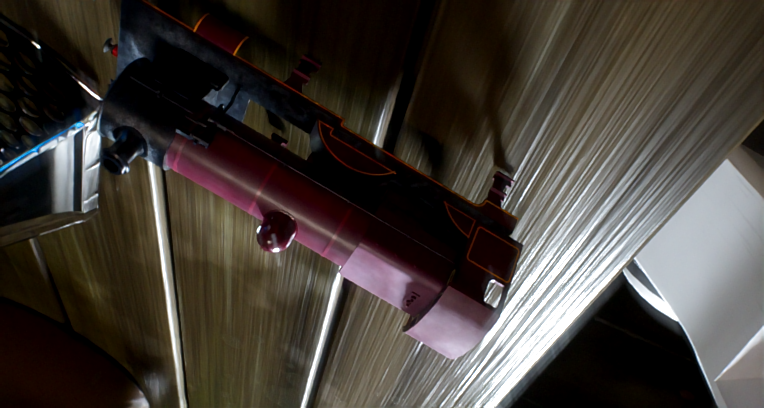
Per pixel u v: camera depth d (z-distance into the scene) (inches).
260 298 11.72
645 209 6.97
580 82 6.17
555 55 6.06
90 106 9.15
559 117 6.54
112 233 12.03
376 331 10.99
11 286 16.09
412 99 7.12
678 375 58.01
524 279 8.56
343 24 6.72
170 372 16.31
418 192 7.11
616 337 57.41
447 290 6.53
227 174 6.70
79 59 8.73
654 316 53.61
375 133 7.70
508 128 6.88
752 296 11.22
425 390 11.87
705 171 6.36
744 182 11.01
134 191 10.66
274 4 6.87
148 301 13.65
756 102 5.67
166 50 7.03
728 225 11.59
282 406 15.15
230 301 12.25
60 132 8.73
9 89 9.87
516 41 6.11
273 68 7.54
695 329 13.05
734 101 5.74
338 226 6.76
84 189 10.31
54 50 8.79
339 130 6.88
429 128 7.29
